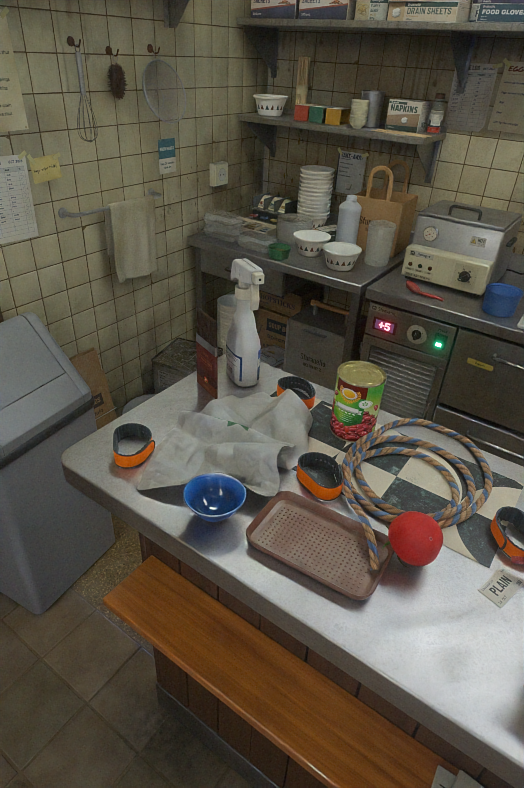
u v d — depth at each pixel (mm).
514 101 1795
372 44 1982
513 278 1936
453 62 1854
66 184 1674
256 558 629
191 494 676
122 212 1804
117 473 743
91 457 769
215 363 868
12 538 1381
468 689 510
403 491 735
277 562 626
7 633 1535
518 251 1995
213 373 885
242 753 1195
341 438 825
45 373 1381
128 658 1490
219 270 2201
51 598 1590
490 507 716
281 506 700
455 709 493
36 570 1489
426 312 1709
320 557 632
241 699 798
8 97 1431
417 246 1826
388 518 682
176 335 2404
